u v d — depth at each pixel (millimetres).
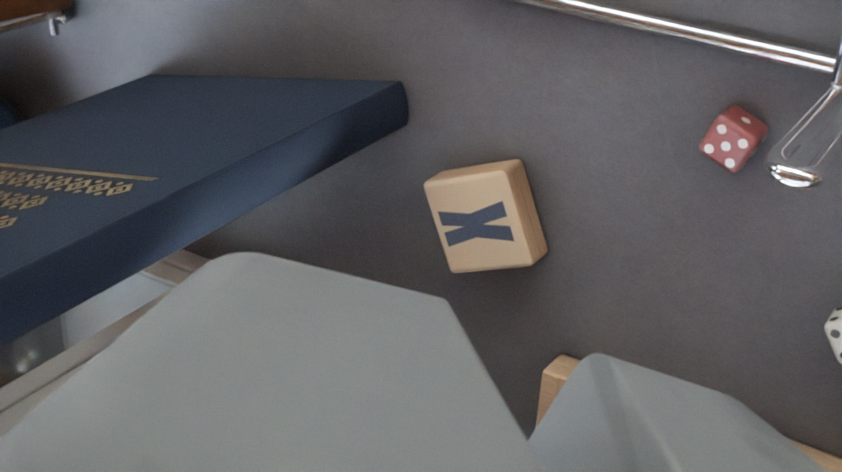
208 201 373
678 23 386
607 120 419
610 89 413
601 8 397
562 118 428
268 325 64
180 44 520
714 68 389
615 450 76
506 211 438
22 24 518
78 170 400
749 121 382
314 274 74
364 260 509
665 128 408
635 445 74
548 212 448
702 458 71
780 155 290
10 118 577
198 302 64
